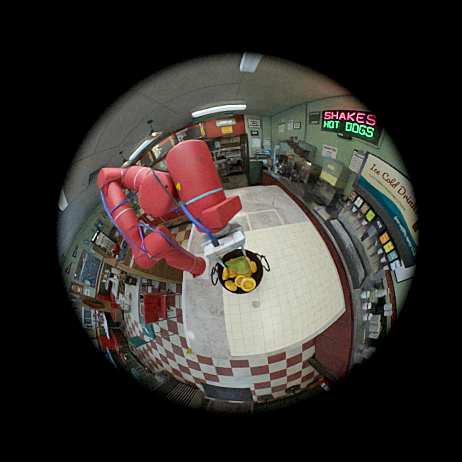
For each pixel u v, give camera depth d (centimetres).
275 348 16.3
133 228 15.9
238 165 417.9
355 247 28.8
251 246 61.7
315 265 44.4
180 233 191.0
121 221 11.2
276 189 111.3
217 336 26.2
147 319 22.8
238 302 40.2
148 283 111.3
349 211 33.8
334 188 47.2
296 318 27.1
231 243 15.9
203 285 47.9
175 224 199.5
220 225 13.2
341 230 43.2
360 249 22.6
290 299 36.0
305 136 56.4
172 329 59.2
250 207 89.1
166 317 47.9
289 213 78.1
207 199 13.2
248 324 31.0
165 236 23.7
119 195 8.8
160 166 271.9
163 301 59.9
